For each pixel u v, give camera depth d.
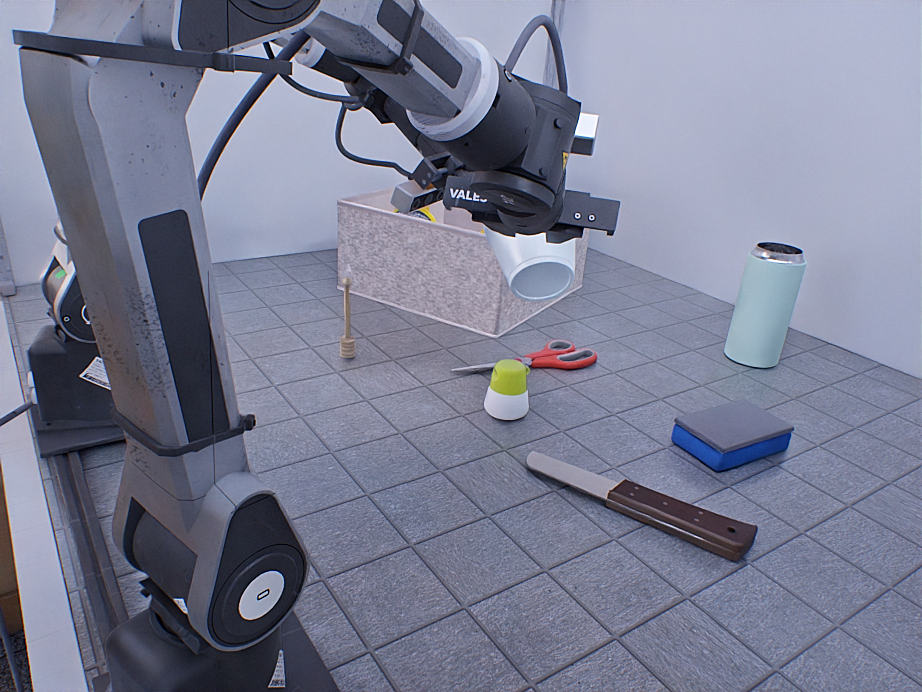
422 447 0.747
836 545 0.645
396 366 0.919
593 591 0.571
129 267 0.264
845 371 0.999
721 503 0.692
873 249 1.012
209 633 0.332
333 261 1.295
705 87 1.190
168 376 0.290
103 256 0.266
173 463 0.310
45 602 0.527
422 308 1.078
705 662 0.513
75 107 0.235
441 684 0.481
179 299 0.282
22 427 0.737
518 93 0.407
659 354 1.010
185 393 0.299
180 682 0.347
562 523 0.647
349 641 0.509
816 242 1.080
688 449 0.767
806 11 1.028
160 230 0.267
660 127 1.282
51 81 0.240
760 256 0.944
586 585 0.576
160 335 0.281
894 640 0.544
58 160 0.259
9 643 0.761
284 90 1.195
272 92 1.185
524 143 0.422
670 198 1.292
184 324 0.288
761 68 1.102
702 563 0.610
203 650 0.352
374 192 1.172
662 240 1.326
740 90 1.138
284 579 0.355
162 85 0.250
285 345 0.954
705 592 0.578
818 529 0.664
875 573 0.613
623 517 0.661
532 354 0.954
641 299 1.218
